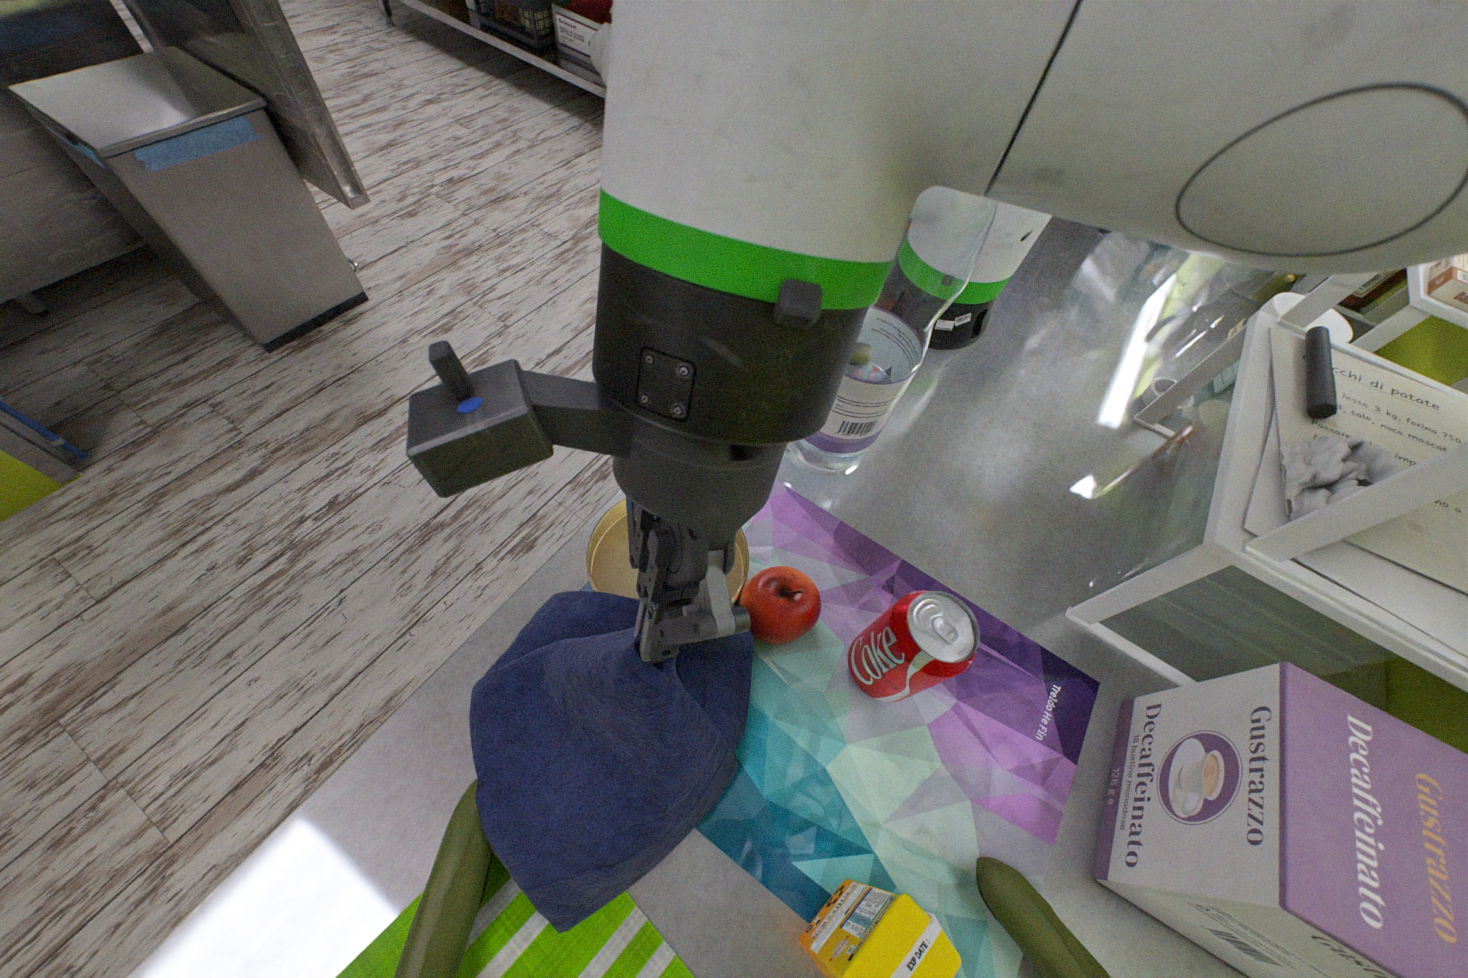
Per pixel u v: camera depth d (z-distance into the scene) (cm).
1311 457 40.4
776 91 12.6
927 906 37.7
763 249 14.6
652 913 35.9
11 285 146.9
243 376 154.0
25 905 91.7
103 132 112.7
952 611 37.0
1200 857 32.9
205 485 135.3
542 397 19.1
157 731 106.8
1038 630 49.7
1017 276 79.2
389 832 36.7
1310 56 9.6
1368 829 29.8
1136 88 10.9
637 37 13.5
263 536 129.9
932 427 61.6
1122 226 14.4
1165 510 58.8
